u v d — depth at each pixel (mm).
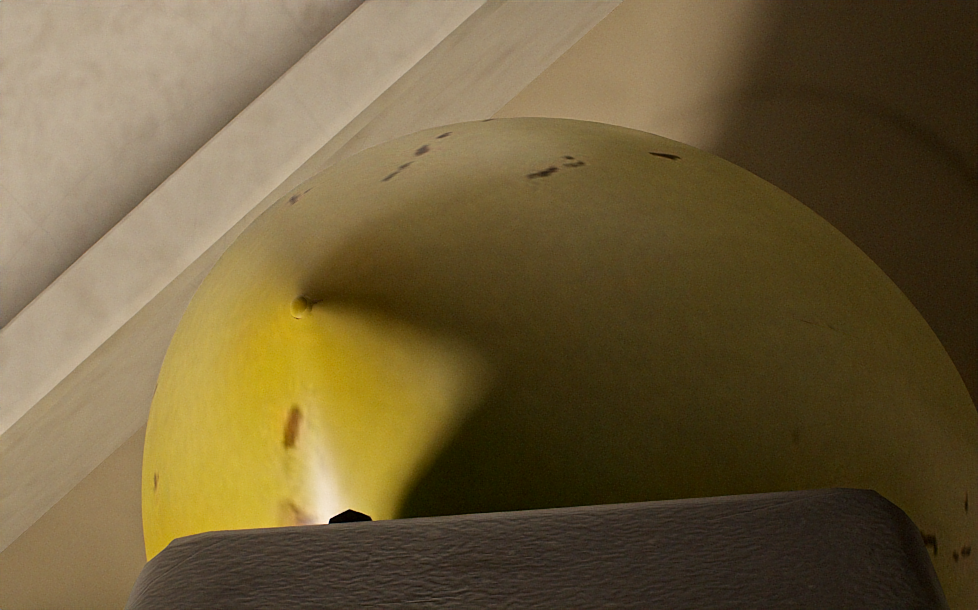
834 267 210
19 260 303
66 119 306
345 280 179
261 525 185
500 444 180
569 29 282
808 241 210
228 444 185
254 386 182
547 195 192
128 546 295
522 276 184
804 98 282
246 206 250
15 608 298
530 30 275
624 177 199
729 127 284
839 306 205
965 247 273
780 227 207
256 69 299
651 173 202
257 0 301
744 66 285
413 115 272
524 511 100
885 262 275
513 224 188
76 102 306
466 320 181
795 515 96
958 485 213
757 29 286
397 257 182
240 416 183
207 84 301
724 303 194
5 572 299
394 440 179
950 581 210
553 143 202
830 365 199
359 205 188
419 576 93
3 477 276
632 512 98
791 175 281
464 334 180
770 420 192
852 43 282
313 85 251
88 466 291
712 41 287
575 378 183
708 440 188
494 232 186
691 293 192
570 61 292
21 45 310
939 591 91
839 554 92
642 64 289
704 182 206
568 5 276
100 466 298
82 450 286
